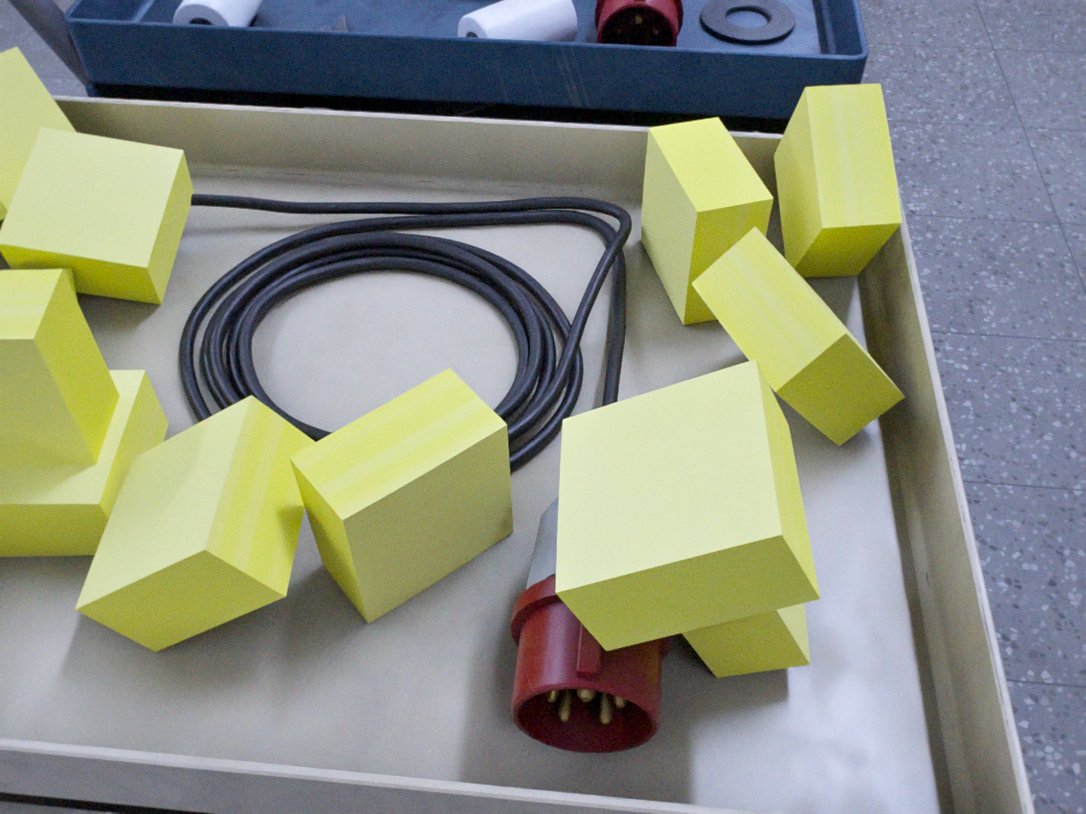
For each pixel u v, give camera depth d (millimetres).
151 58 702
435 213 610
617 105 693
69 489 432
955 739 397
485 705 408
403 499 392
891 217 505
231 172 647
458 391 419
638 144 606
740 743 398
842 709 407
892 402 485
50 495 430
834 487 481
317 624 433
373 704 409
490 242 602
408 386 525
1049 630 1262
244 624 433
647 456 351
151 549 392
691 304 543
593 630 347
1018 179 1881
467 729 402
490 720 404
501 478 429
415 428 406
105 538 421
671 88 680
